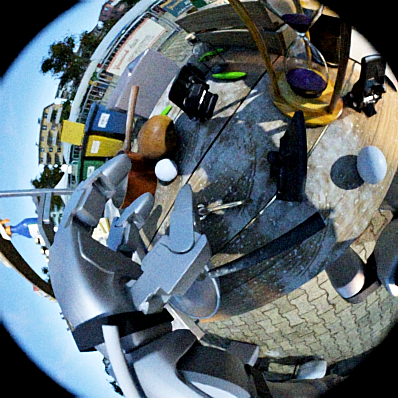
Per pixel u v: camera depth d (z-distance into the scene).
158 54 0.673
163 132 0.205
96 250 0.060
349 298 0.091
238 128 0.174
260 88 0.143
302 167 0.063
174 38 1.469
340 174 0.095
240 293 0.178
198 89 0.164
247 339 0.860
